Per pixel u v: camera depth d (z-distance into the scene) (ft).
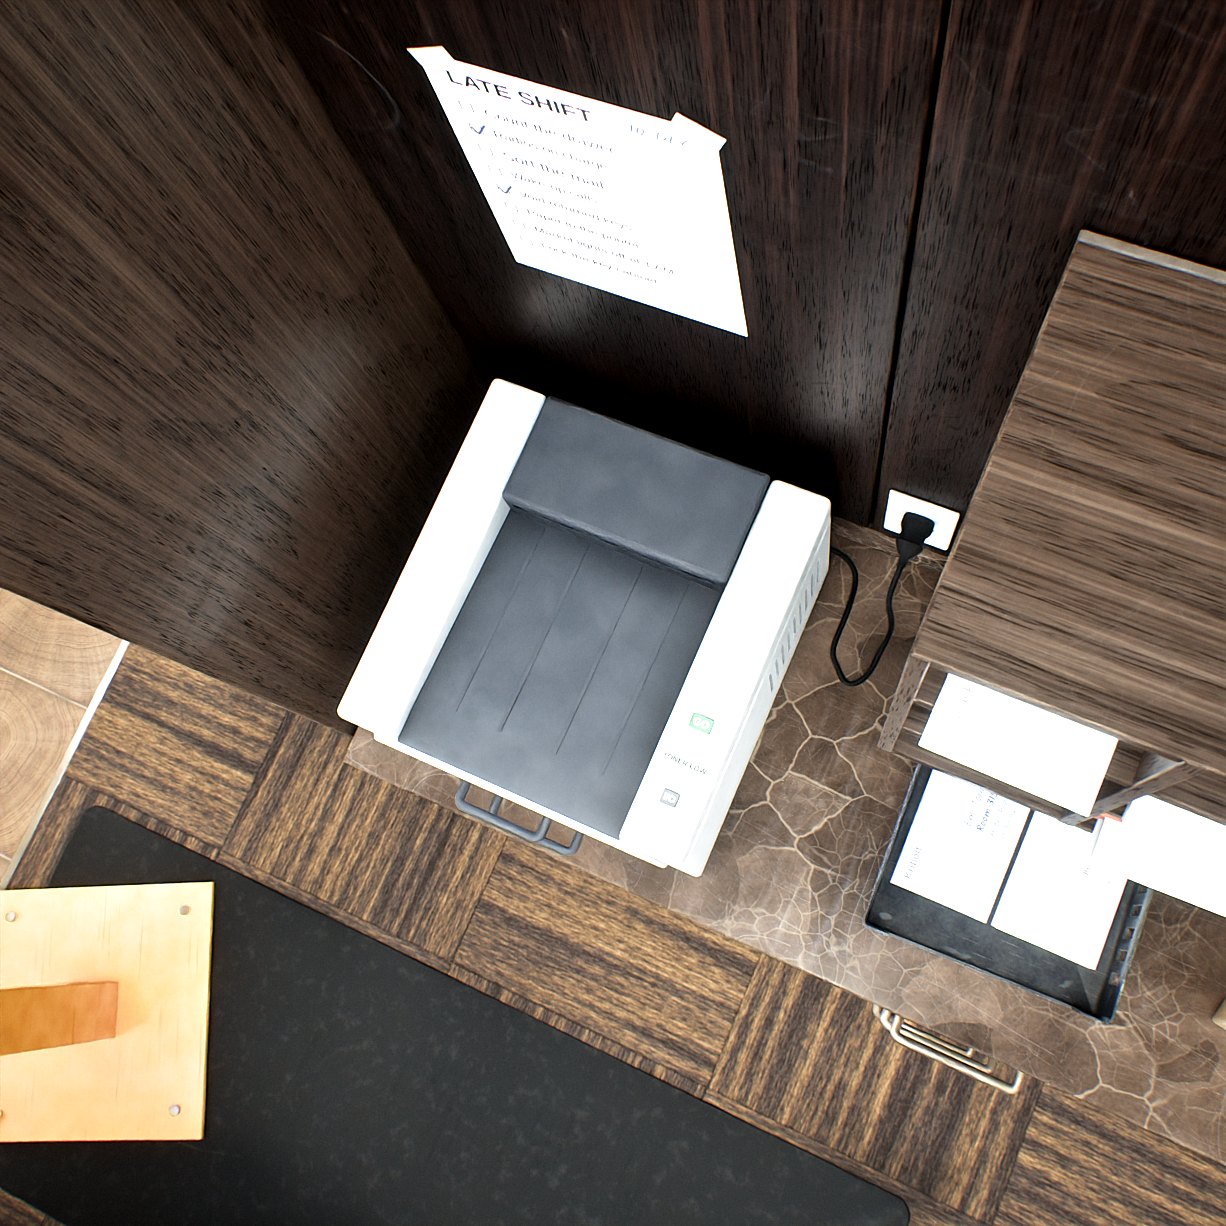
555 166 3.065
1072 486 2.310
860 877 4.624
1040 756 2.576
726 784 4.327
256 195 3.211
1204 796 2.519
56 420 2.846
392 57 2.910
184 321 3.133
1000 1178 7.011
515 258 3.686
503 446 4.315
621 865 4.765
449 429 4.845
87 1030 7.579
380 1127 7.560
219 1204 7.605
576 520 4.202
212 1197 7.620
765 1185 7.168
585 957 7.613
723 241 3.065
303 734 8.196
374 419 4.250
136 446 3.141
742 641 4.040
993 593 2.289
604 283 3.588
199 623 3.714
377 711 4.174
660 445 4.215
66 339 2.780
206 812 8.180
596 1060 7.456
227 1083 7.757
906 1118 7.149
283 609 4.156
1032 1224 6.938
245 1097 7.721
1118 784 2.676
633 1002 7.513
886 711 4.741
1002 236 2.562
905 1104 7.166
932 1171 7.070
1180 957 4.404
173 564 3.479
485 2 2.552
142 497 3.240
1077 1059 4.382
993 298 2.798
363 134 3.347
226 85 2.954
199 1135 7.673
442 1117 7.518
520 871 7.786
